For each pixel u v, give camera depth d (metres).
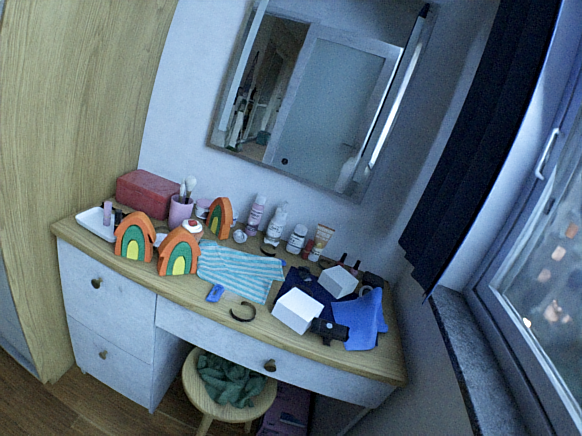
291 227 1.034
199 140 0.980
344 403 0.850
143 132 0.998
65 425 0.729
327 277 0.848
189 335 0.681
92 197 0.848
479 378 0.441
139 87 0.858
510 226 0.647
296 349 0.610
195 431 0.952
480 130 0.580
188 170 1.027
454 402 0.454
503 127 0.480
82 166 0.749
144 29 0.736
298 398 1.156
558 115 0.537
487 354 0.519
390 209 0.949
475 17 0.677
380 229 0.979
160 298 0.654
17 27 0.357
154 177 0.932
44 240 0.678
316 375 0.654
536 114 0.565
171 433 0.905
